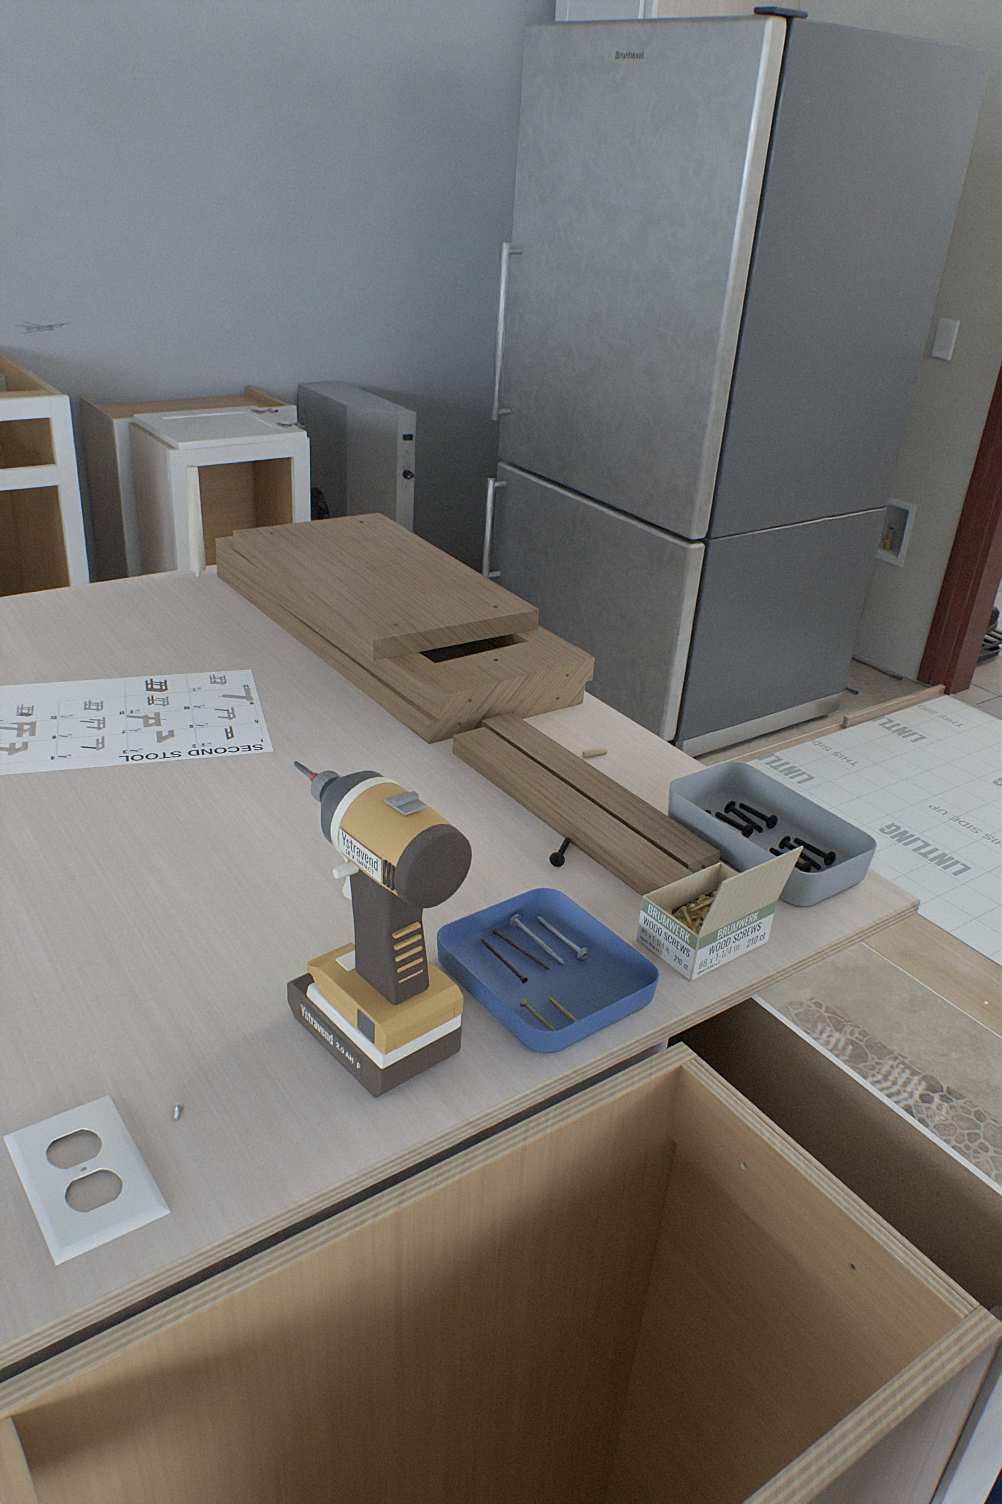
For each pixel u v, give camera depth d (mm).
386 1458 876
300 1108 788
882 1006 2320
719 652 3023
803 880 1016
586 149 2751
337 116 3343
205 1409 714
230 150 3212
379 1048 775
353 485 3483
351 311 3630
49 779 1143
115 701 1298
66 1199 711
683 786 1155
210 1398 712
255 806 1125
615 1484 1155
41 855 1029
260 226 3351
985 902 2668
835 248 2628
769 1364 895
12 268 3023
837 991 2352
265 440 2920
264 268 3411
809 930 1007
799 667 3265
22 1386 625
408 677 1278
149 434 2916
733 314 2533
